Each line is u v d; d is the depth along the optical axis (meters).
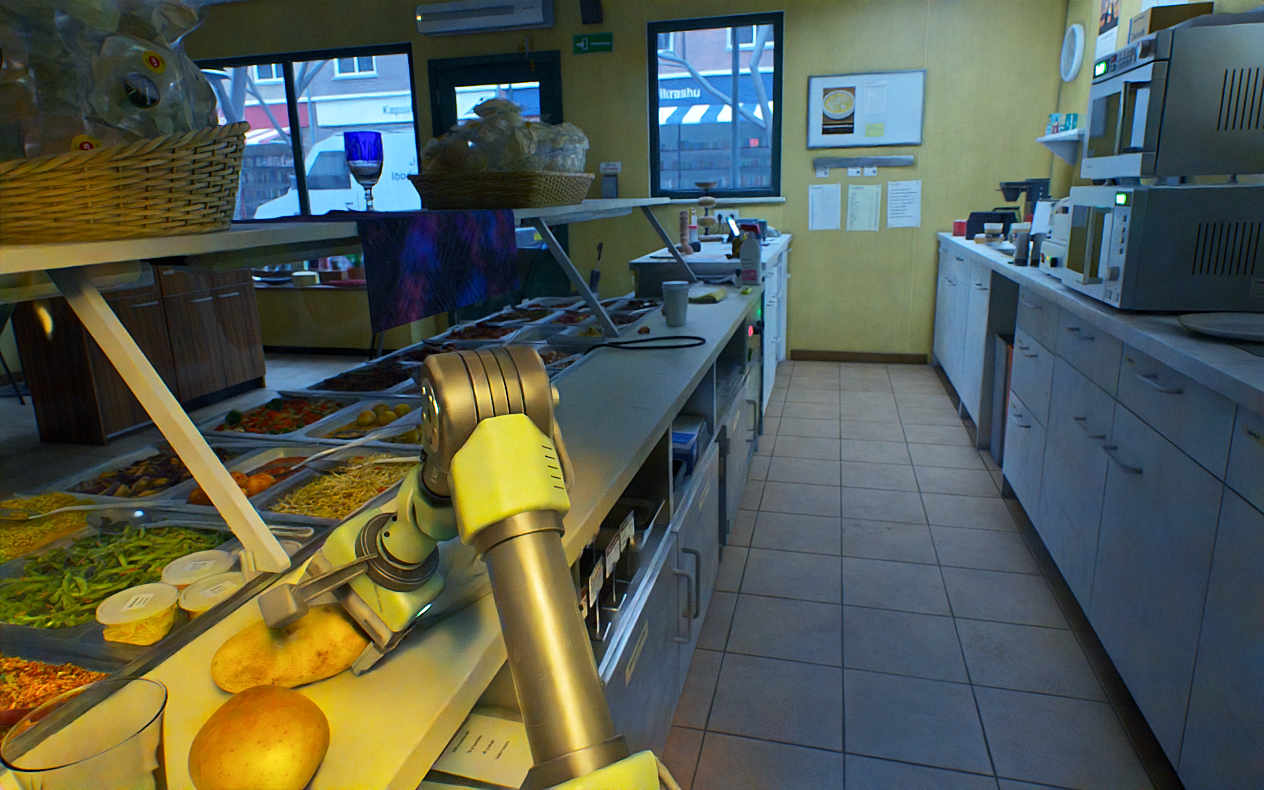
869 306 5.240
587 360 1.868
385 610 0.602
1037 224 4.057
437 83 5.691
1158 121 1.738
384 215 1.501
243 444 1.537
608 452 1.211
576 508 1.000
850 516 2.874
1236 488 1.287
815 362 5.380
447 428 0.381
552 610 0.356
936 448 3.582
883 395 4.500
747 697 1.869
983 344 3.478
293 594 0.535
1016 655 2.007
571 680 0.343
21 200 0.736
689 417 2.126
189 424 0.844
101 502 1.263
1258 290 1.759
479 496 0.372
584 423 1.365
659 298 3.487
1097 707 1.802
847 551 2.600
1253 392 1.200
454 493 0.387
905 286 5.149
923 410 4.183
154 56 0.837
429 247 1.394
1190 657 1.426
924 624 2.159
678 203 5.418
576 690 0.341
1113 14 3.757
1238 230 1.743
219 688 0.650
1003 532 2.710
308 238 1.083
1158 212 1.775
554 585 0.363
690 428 2.028
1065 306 2.187
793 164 5.156
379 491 1.278
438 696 0.633
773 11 4.973
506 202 1.867
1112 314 1.862
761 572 2.473
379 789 0.535
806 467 3.383
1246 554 1.249
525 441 0.386
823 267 5.260
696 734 1.747
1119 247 1.852
